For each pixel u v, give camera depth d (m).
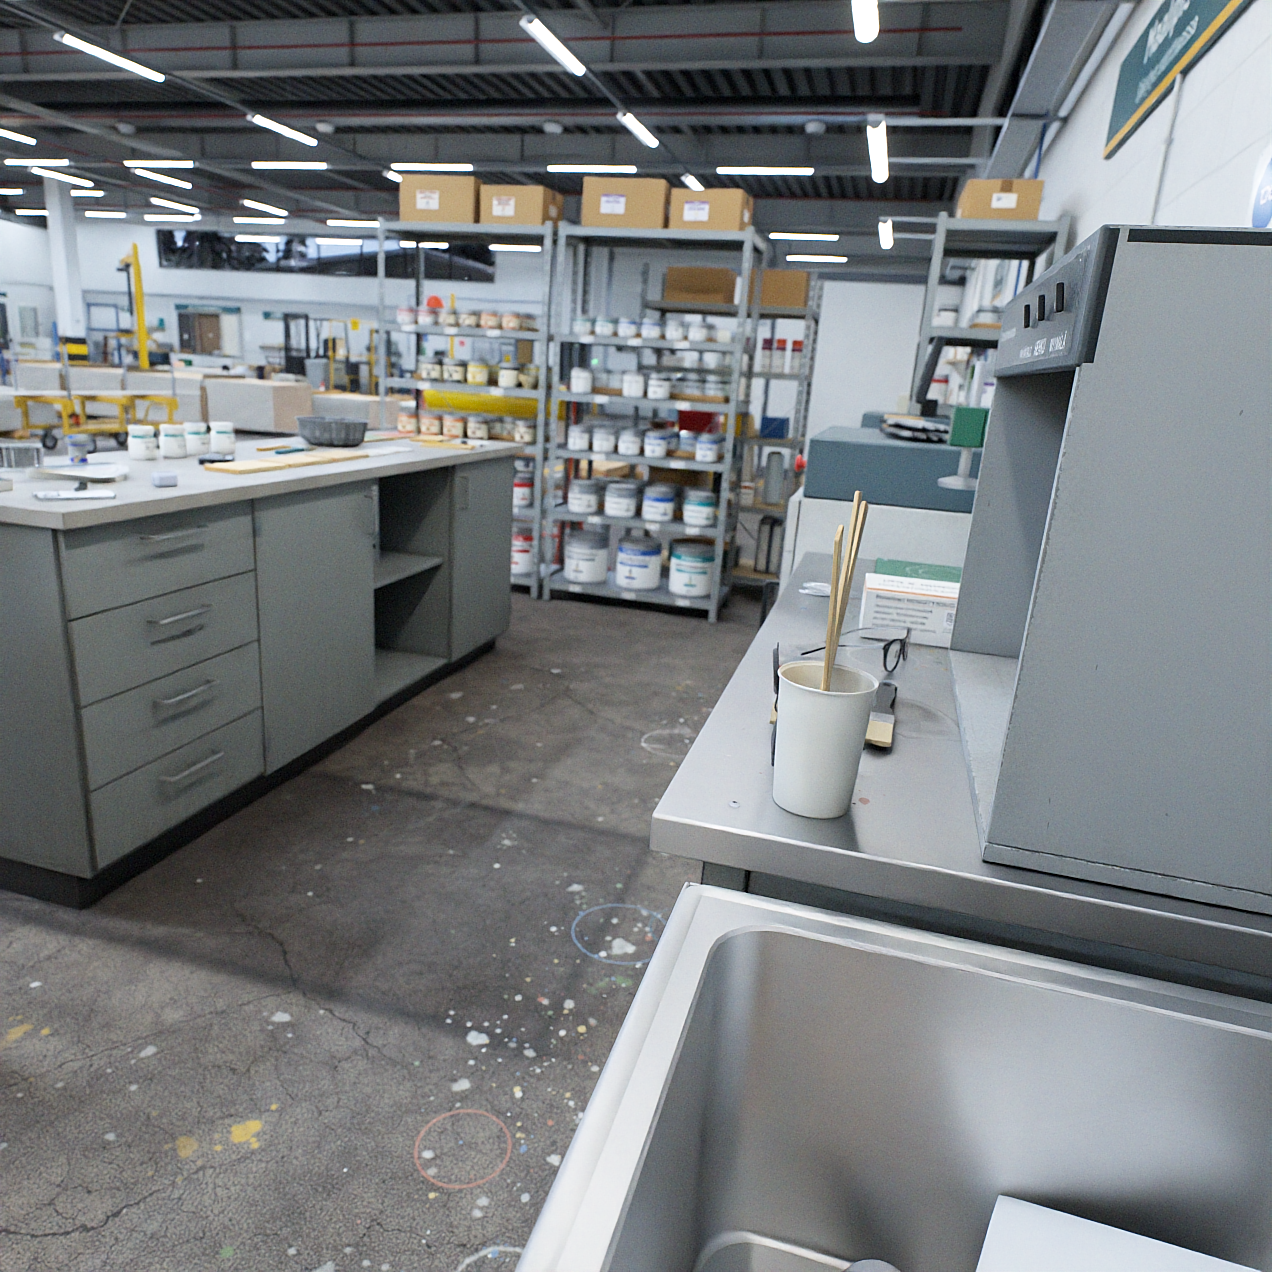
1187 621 0.716
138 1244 1.365
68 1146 1.521
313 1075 1.705
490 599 4.037
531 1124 1.629
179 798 2.318
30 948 2.001
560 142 18.207
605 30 11.773
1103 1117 0.655
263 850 2.453
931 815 0.892
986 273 7.499
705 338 4.697
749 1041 0.716
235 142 20.120
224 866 2.366
